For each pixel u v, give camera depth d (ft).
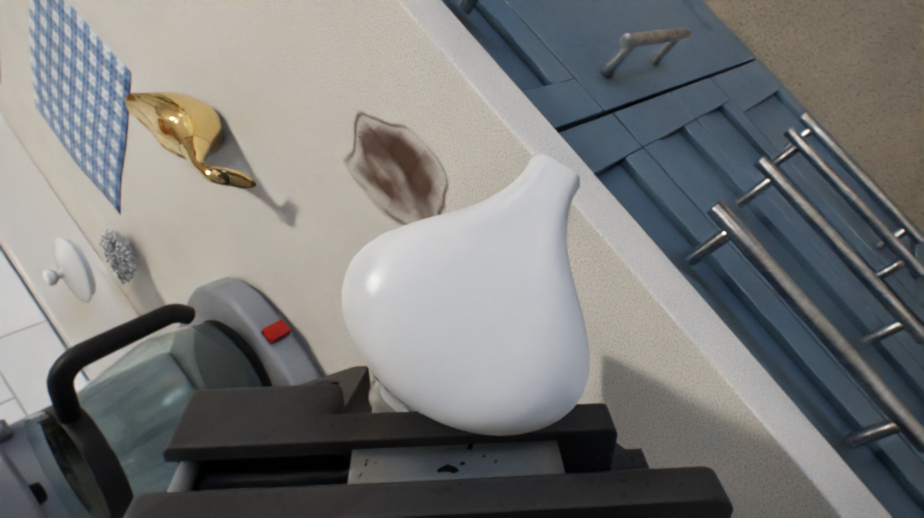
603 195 1.067
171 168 1.804
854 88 3.094
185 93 1.604
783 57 3.239
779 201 1.894
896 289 2.065
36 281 2.265
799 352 1.356
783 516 0.971
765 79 2.824
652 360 1.016
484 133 1.057
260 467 0.377
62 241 1.996
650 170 1.472
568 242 1.033
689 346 0.964
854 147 3.190
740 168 1.877
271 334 1.606
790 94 2.955
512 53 1.479
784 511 0.967
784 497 0.958
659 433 1.062
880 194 2.155
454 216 0.291
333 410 0.378
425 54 1.072
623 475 0.331
